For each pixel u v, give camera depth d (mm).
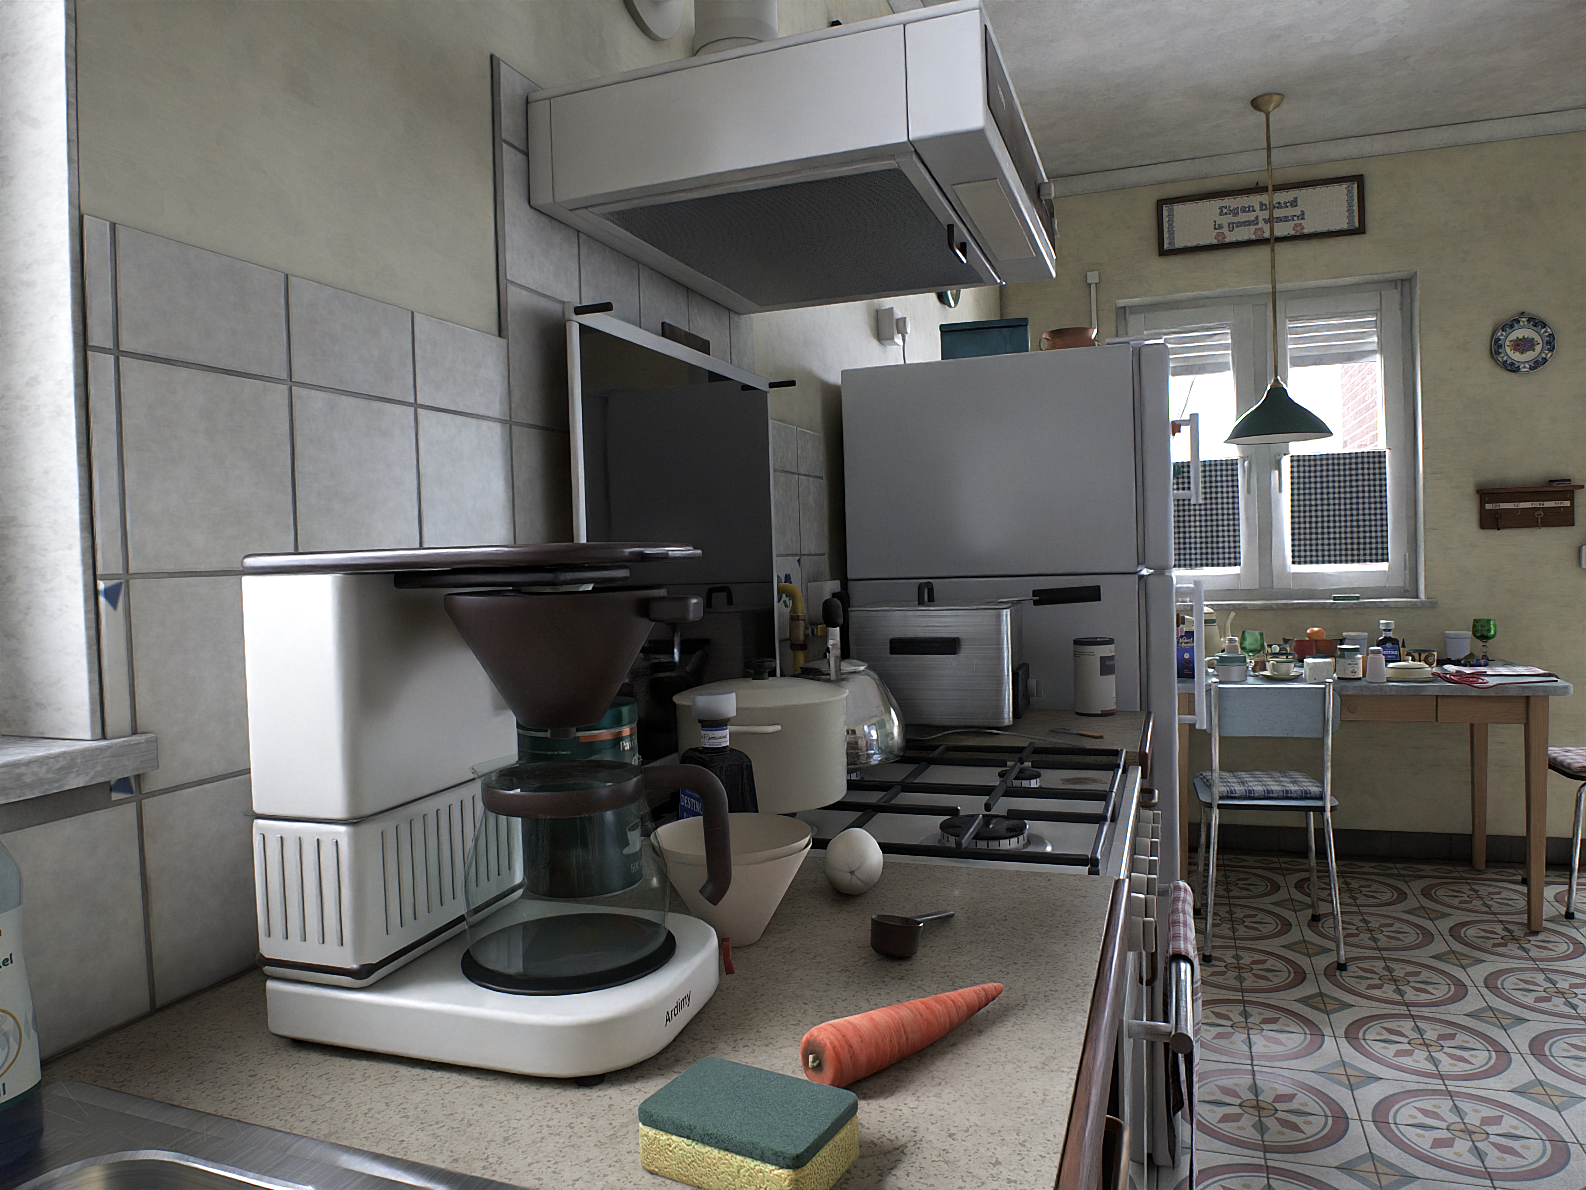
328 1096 591
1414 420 3933
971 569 2020
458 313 1038
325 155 873
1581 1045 2388
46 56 665
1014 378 1977
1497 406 3737
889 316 2515
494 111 1093
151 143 718
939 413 2029
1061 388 1948
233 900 768
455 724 722
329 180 877
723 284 1503
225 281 772
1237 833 4100
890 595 2078
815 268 1429
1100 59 3167
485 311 1079
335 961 633
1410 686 3147
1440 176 3768
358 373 901
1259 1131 2115
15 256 682
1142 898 1110
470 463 1045
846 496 2101
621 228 1232
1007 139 1087
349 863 628
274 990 648
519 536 1122
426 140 995
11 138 680
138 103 709
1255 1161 2010
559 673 639
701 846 869
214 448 761
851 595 2106
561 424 1203
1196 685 2394
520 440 1126
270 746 641
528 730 937
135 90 706
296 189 843
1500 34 3022
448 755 714
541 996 622
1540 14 2900
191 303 744
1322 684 3235
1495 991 2707
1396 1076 2302
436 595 705
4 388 690
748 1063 620
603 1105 576
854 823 1140
